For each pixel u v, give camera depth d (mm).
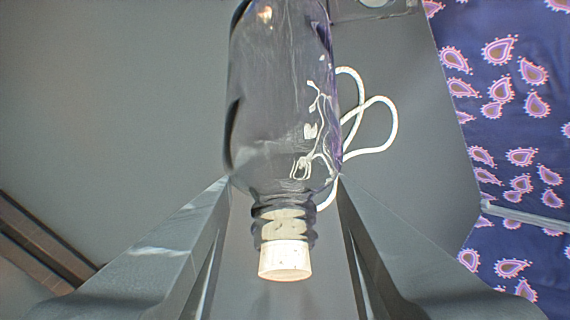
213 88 536
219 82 541
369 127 760
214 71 533
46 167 423
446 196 993
